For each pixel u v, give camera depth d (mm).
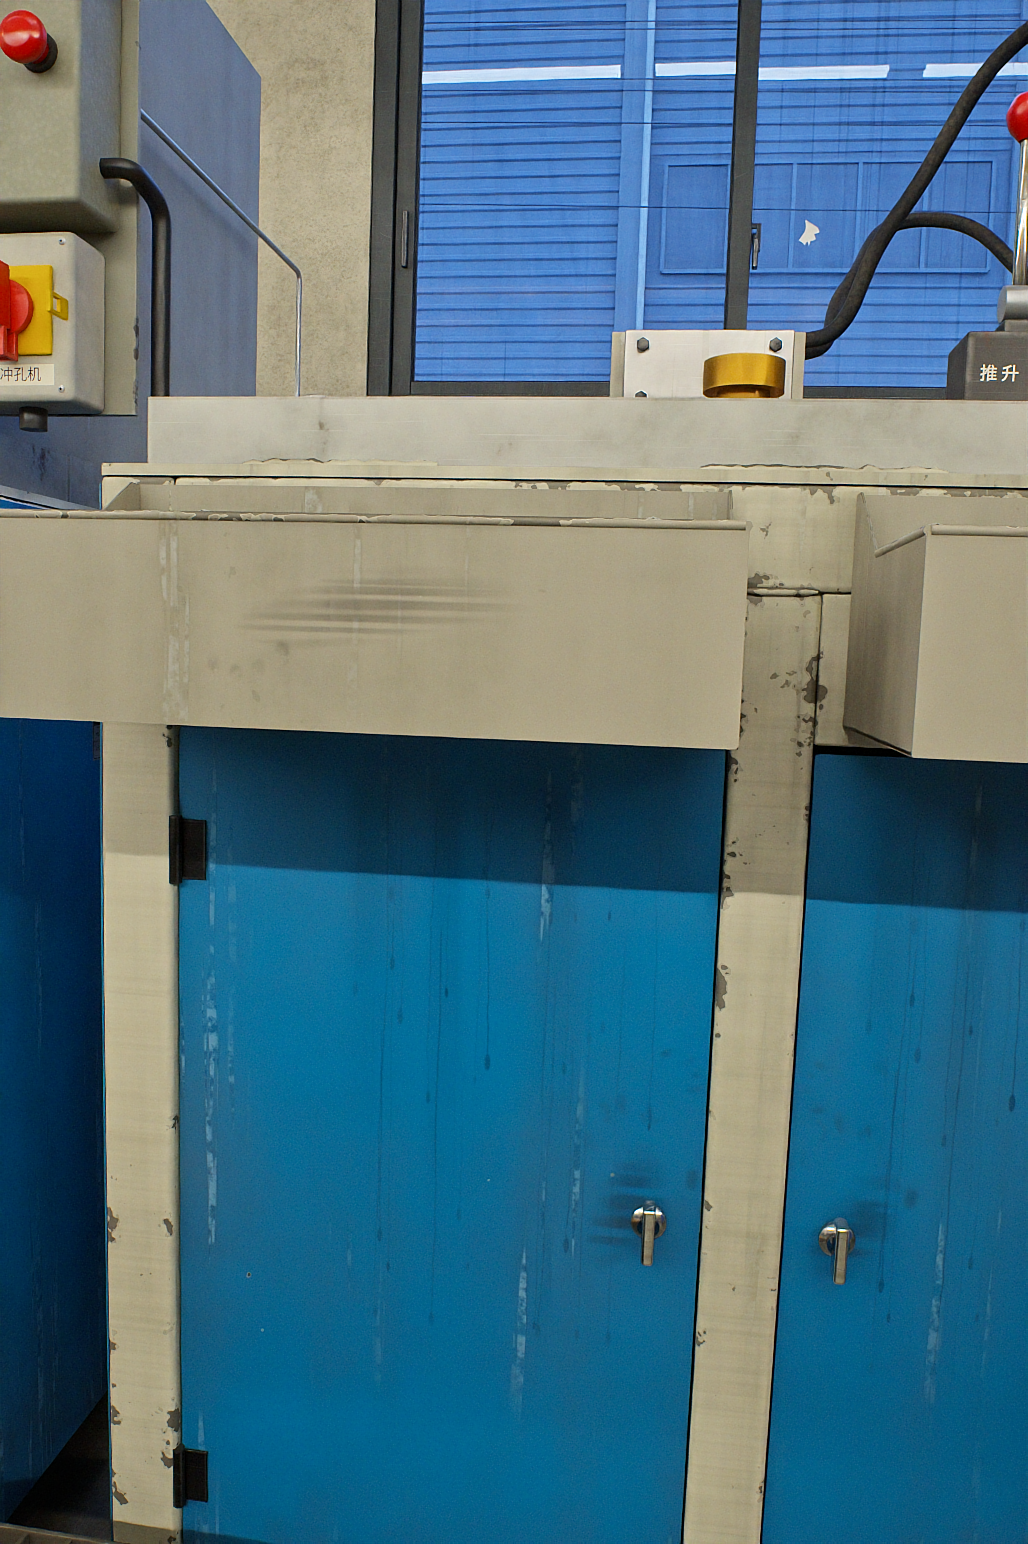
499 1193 821
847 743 747
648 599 538
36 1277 1040
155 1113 843
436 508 766
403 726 561
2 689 588
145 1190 850
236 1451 872
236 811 819
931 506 722
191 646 573
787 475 735
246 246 1524
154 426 810
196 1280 861
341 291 2481
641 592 539
